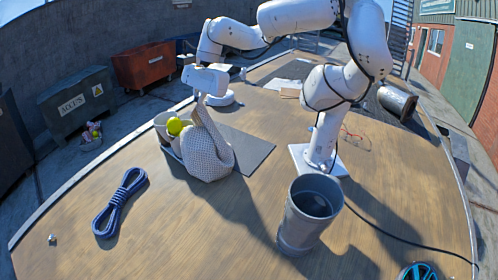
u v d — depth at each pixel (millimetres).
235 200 603
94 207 511
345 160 760
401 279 308
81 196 535
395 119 1077
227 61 3932
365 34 263
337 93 442
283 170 716
